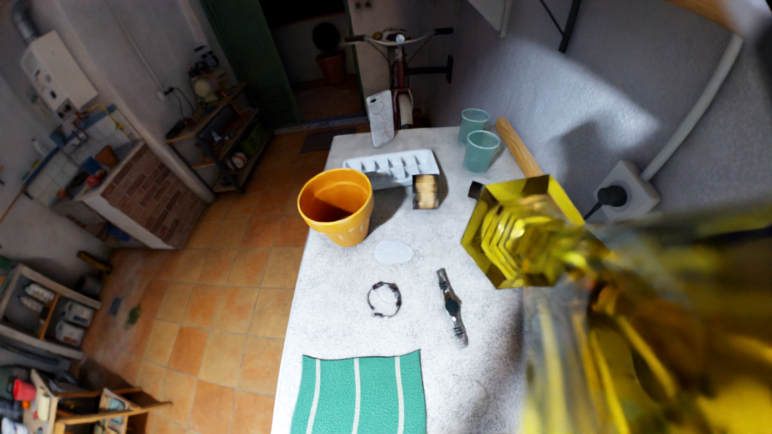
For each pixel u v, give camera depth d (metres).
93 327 1.241
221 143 1.836
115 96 0.963
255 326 1.228
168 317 1.292
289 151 2.310
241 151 2.157
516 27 0.490
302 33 3.042
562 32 0.309
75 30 0.541
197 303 1.347
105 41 0.769
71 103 0.734
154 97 1.269
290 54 3.319
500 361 0.302
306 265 0.445
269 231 1.664
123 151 1.258
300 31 3.013
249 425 0.897
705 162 0.131
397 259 0.428
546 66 0.418
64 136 1.085
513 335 0.321
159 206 1.459
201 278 1.468
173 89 1.367
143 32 1.027
